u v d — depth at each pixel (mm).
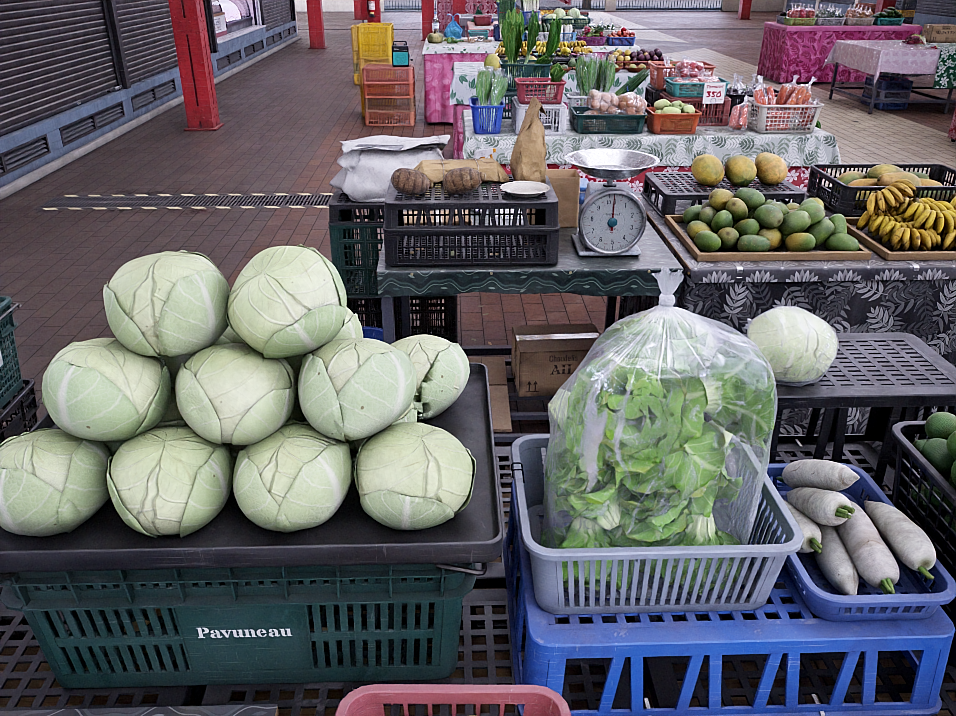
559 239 3014
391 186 2827
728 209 2913
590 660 1125
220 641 1040
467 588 1011
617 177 2692
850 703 1040
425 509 931
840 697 1030
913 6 22107
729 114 5329
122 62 9427
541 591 1009
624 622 1014
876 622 1014
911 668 1113
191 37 9053
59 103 8061
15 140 7088
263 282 927
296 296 921
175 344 938
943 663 1016
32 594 987
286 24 18883
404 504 927
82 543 957
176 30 9016
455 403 1259
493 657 1129
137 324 920
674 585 999
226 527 984
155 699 1178
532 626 1007
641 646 984
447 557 926
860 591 1059
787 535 1004
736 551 957
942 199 3239
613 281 2743
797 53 12795
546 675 999
